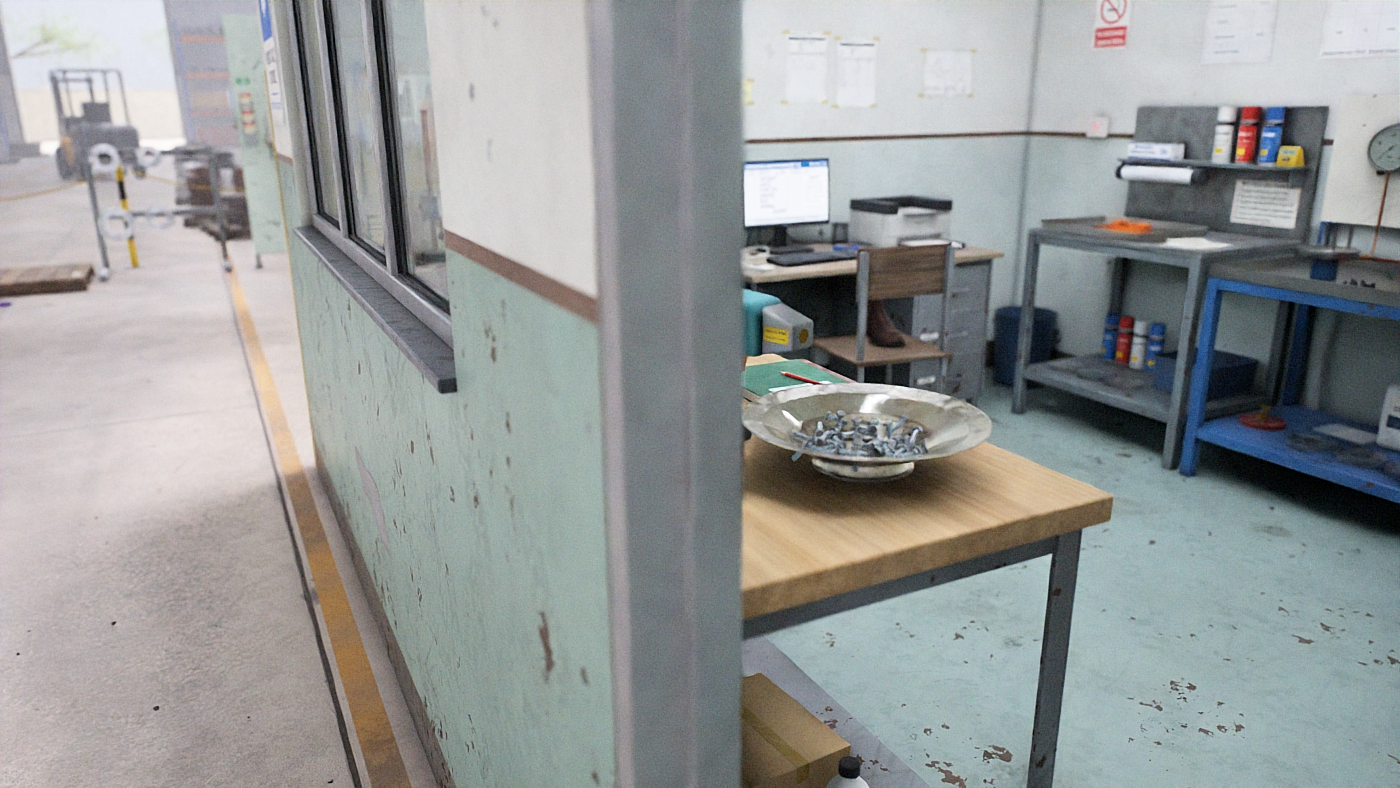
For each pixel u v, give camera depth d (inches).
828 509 50.88
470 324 47.95
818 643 102.05
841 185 178.46
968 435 53.87
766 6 162.68
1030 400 183.58
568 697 41.54
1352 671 96.12
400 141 72.55
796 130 171.31
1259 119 151.88
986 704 91.47
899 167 183.21
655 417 32.14
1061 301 193.59
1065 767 82.74
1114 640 102.05
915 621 106.16
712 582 34.96
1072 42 182.53
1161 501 137.05
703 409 32.34
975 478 54.84
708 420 33.10
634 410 31.72
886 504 51.43
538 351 38.40
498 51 37.58
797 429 58.53
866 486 53.86
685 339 31.70
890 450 55.18
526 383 40.55
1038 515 50.07
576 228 32.57
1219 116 154.25
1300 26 145.39
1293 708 90.41
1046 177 192.59
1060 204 190.41
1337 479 126.10
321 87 117.04
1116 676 95.69
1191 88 162.41
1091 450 157.18
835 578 44.88
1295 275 136.63
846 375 181.04
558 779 45.01
